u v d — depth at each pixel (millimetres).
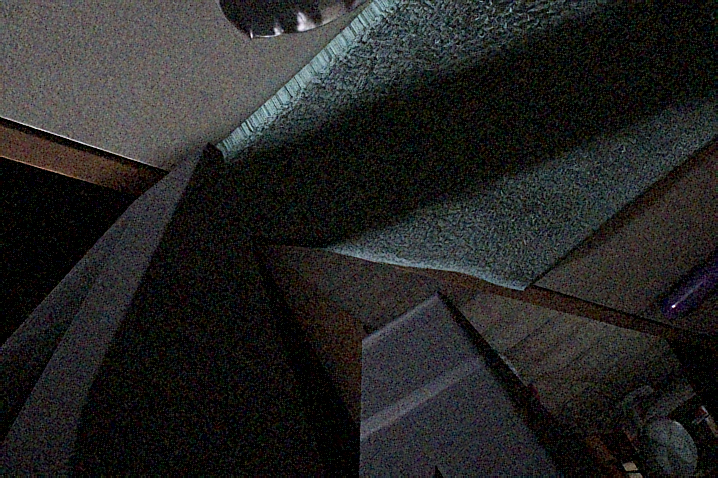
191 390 68
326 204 468
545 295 705
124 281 80
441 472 114
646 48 500
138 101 369
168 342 71
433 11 397
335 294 3062
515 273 631
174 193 99
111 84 356
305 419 77
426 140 469
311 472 71
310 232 480
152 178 406
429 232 536
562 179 566
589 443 5999
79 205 2197
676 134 593
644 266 760
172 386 66
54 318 96
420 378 122
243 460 65
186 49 360
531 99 485
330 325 2789
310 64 394
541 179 554
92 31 333
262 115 401
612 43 481
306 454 72
